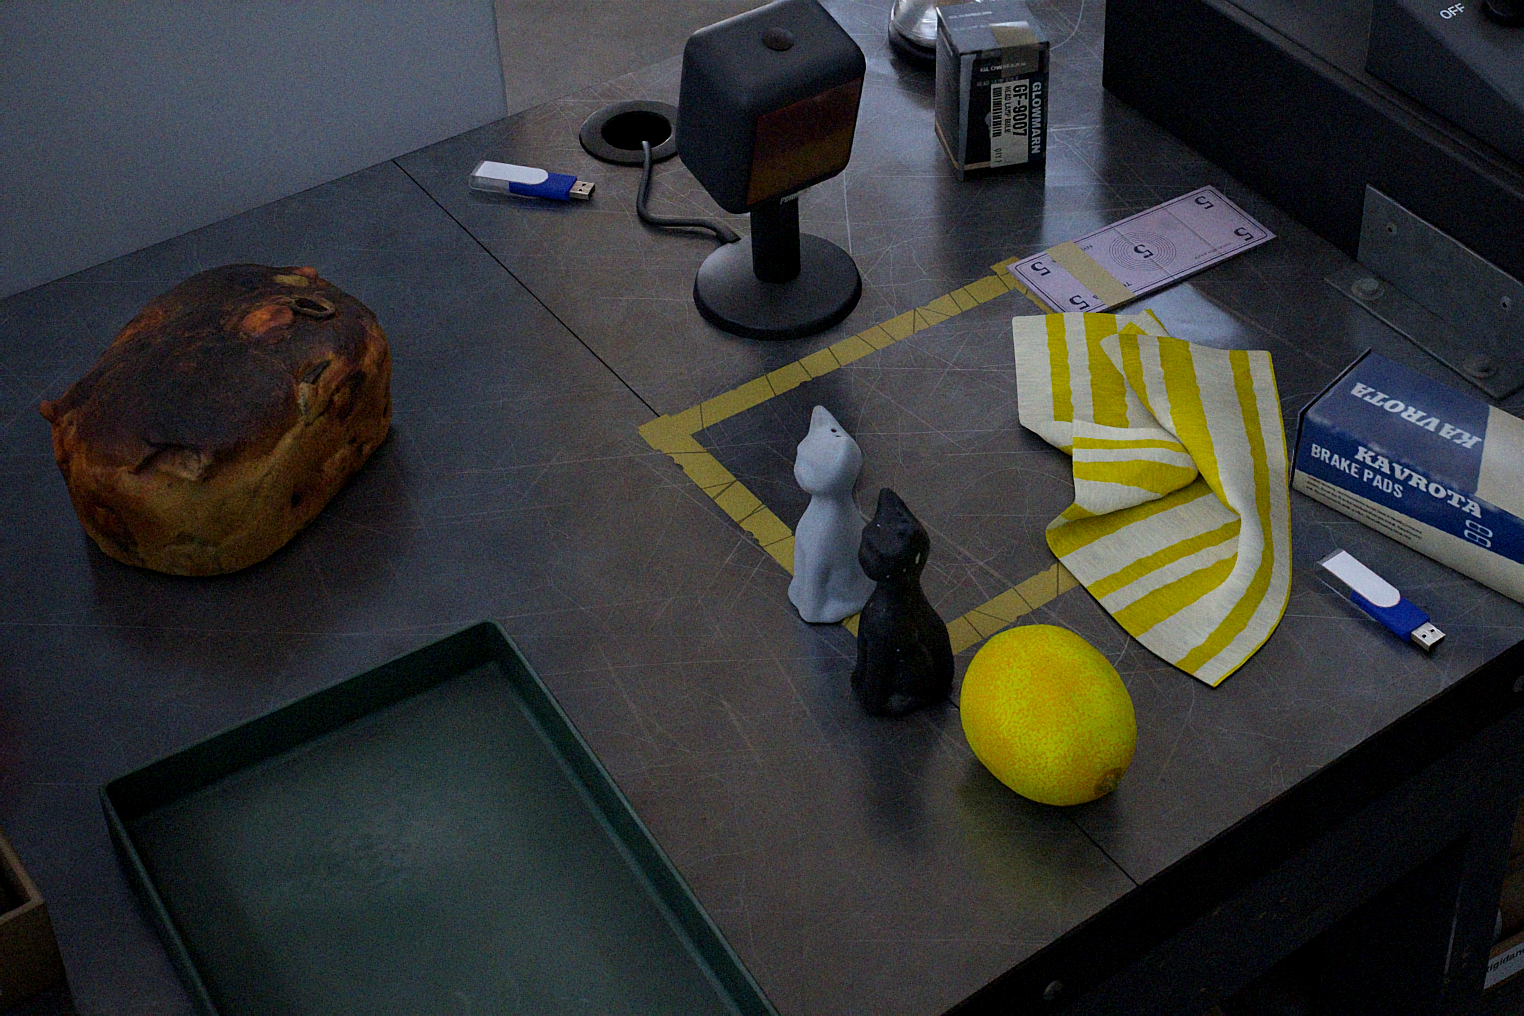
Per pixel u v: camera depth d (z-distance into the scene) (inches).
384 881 44.49
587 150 62.92
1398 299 58.61
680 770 46.79
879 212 61.17
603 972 43.01
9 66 62.39
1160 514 52.52
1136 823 45.99
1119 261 59.55
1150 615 50.15
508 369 56.05
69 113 63.97
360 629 49.56
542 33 141.77
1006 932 43.99
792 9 54.89
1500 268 55.91
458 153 62.79
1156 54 63.38
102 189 65.59
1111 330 57.47
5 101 62.77
